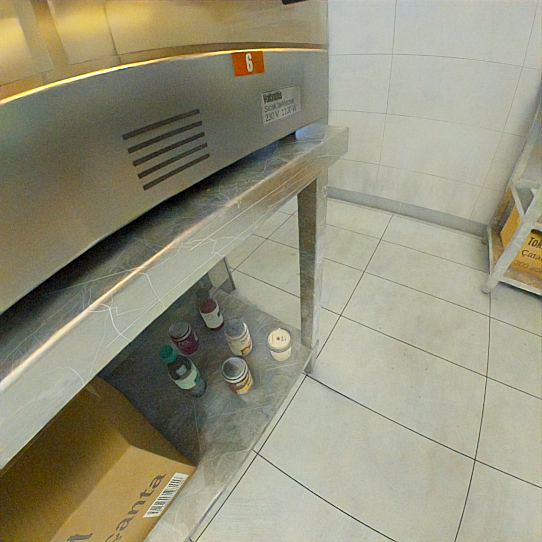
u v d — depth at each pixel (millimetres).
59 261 115
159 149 144
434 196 1328
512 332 835
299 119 261
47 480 255
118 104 113
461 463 568
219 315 753
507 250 835
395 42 962
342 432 694
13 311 120
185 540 397
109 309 125
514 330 839
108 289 126
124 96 114
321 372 847
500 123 914
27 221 97
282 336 657
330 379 824
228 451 527
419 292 1053
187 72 137
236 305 857
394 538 471
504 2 618
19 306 123
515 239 789
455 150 1115
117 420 363
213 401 620
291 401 785
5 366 92
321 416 738
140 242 156
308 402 775
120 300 130
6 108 74
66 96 92
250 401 613
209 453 526
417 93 1058
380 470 601
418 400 727
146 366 710
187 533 403
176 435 560
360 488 575
